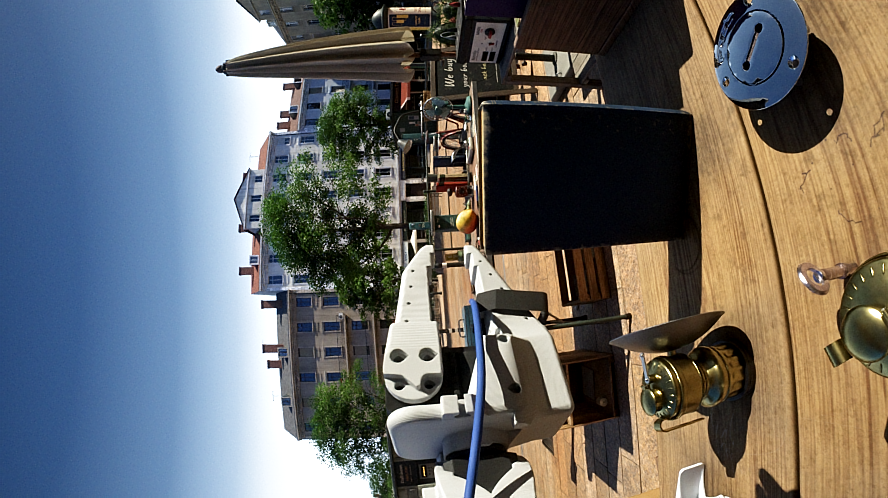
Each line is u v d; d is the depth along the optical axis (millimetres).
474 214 1966
